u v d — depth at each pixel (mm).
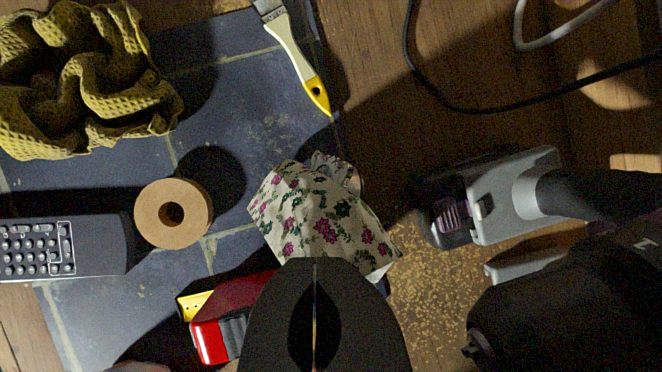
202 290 348
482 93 349
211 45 325
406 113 346
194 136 332
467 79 346
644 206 181
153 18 322
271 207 275
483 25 342
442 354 375
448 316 371
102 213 319
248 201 342
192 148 333
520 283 124
